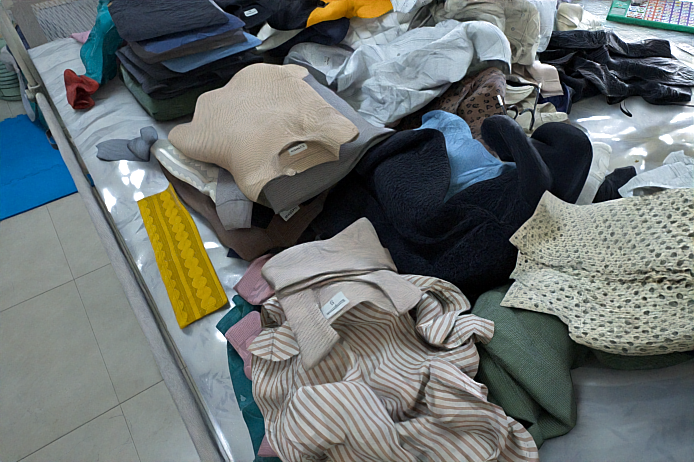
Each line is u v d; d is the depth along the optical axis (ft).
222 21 4.002
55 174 7.436
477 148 3.006
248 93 3.336
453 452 1.788
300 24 4.647
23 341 5.410
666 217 1.984
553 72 4.332
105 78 4.867
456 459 1.769
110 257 3.951
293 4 4.628
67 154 4.924
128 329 5.472
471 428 1.778
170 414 4.767
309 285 2.337
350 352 2.171
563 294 2.084
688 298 1.773
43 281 6.004
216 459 2.810
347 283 2.307
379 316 2.235
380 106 3.984
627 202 2.192
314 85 3.758
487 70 3.742
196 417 2.988
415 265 2.735
